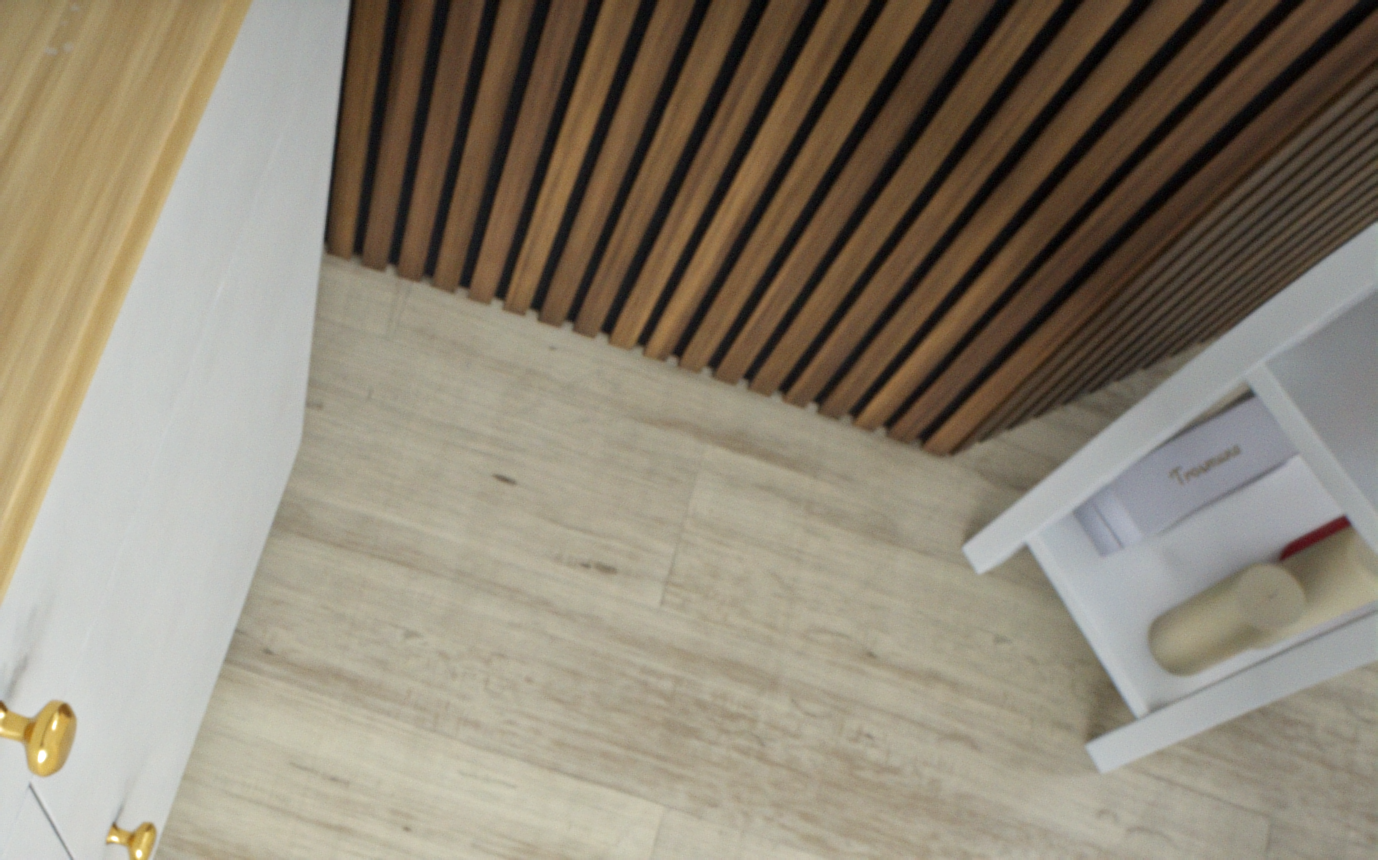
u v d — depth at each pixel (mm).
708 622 1360
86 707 703
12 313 436
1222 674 1274
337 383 1393
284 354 994
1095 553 1293
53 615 575
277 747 1306
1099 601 1282
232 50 556
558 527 1373
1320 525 1315
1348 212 1236
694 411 1411
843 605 1373
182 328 640
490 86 1131
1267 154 985
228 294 720
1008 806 1337
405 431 1386
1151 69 950
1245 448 1260
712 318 1324
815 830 1320
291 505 1361
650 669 1346
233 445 899
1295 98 941
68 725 529
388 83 1179
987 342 1226
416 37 1105
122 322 533
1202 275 1190
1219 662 1229
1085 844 1334
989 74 969
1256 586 1164
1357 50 915
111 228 445
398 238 1377
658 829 1311
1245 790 1357
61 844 757
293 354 1041
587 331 1405
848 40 990
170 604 855
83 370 450
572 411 1402
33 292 438
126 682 792
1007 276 1142
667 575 1369
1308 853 1347
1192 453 1256
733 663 1352
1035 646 1377
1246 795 1356
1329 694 1387
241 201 675
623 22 1026
